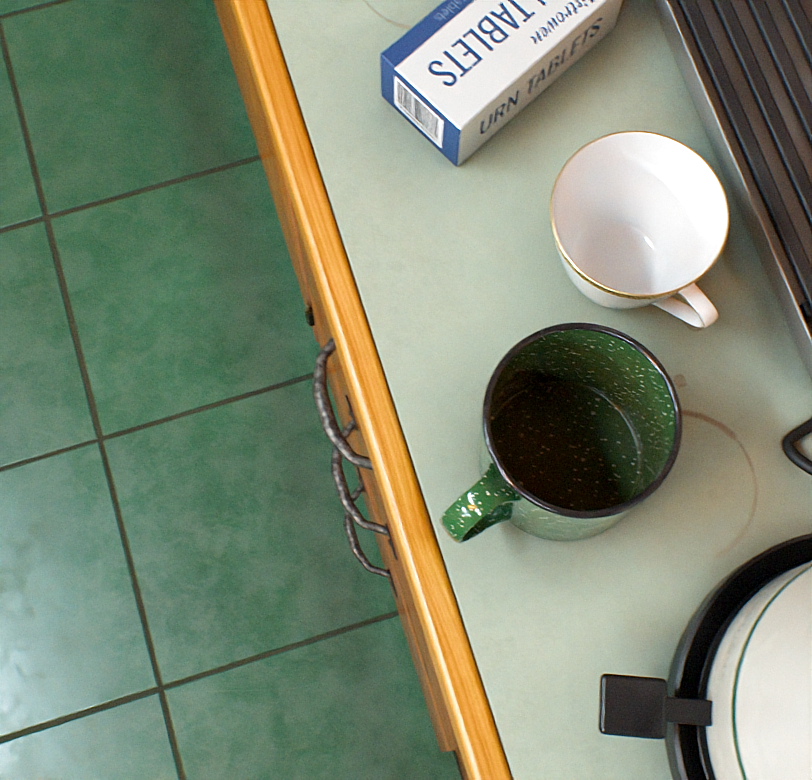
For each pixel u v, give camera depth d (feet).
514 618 1.942
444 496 1.998
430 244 2.126
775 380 2.055
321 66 2.226
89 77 5.554
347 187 2.157
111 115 5.499
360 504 4.990
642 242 2.105
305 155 2.173
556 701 1.906
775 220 2.055
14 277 5.275
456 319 2.086
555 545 1.975
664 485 2.004
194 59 5.580
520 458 2.003
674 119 2.195
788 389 2.050
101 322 5.216
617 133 1.938
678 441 1.752
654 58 2.231
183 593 4.887
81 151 5.448
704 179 1.942
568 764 1.879
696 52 2.227
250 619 4.858
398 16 2.256
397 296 2.098
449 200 2.150
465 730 1.893
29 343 5.189
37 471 5.030
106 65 5.572
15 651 4.823
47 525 4.966
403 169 2.167
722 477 2.007
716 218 1.932
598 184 2.034
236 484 5.014
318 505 4.989
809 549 1.910
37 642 4.833
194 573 4.910
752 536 1.980
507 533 1.981
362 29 2.248
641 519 1.987
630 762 1.880
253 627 4.849
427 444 2.023
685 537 1.979
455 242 2.127
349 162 2.171
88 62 5.576
